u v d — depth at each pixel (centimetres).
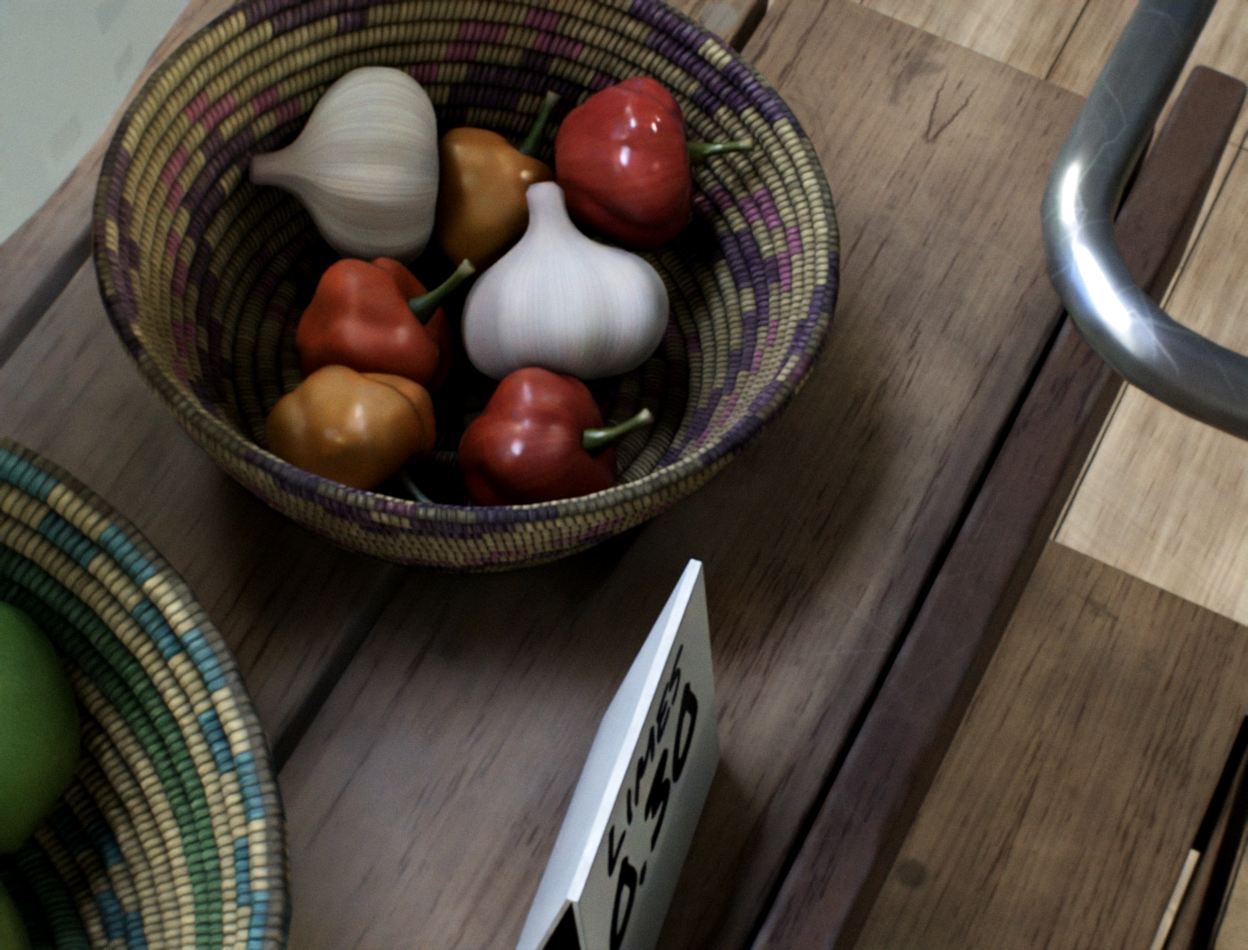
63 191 74.8
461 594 68.9
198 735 58.5
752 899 64.9
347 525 64.0
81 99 56.0
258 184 71.8
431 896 64.2
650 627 68.8
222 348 71.5
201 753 58.3
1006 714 91.8
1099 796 90.4
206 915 57.8
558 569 69.5
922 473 72.2
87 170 75.3
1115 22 194.5
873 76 79.9
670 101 70.7
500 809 65.6
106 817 61.5
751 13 81.2
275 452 66.3
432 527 62.8
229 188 71.9
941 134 78.9
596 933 58.0
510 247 71.6
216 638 58.0
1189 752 91.7
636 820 59.6
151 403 71.2
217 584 68.4
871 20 81.1
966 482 72.2
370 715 66.7
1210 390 28.8
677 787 62.9
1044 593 94.7
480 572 68.8
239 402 70.9
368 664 67.5
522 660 68.0
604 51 73.3
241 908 55.7
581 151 69.8
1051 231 29.9
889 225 76.8
